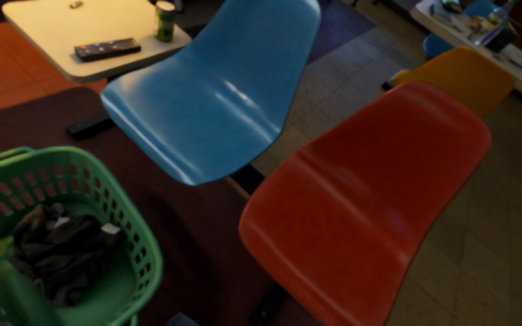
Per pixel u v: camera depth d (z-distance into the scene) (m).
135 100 0.765
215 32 0.880
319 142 0.826
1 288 0.770
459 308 1.302
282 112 0.852
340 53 2.451
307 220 0.759
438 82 1.165
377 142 0.778
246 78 0.917
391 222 0.813
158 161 0.703
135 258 0.948
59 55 0.772
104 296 0.853
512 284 1.520
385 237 0.801
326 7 3.007
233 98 0.929
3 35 1.296
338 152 0.833
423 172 0.742
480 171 2.114
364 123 0.759
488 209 1.857
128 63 0.850
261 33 0.833
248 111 0.910
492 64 0.989
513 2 1.211
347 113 1.928
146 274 0.798
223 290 0.988
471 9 1.921
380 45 2.911
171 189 1.142
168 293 0.922
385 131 0.754
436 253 1.455
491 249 1.629
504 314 1.377
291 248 0.674
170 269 0.967
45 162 0.821
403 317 1.173
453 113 0.667
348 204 0.842
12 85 1.163
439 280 1.357
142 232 0.783
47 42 0.784
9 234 0.861
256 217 0.680
